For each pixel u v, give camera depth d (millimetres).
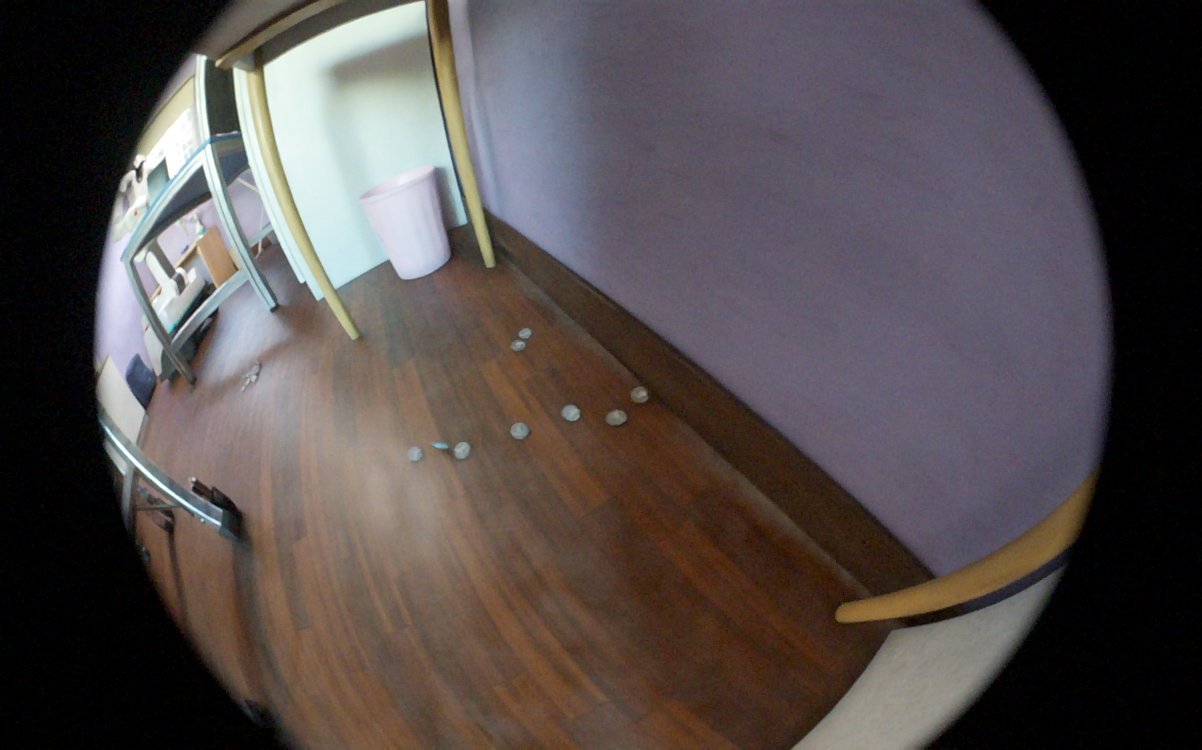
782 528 297
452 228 934
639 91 219
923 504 150
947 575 90
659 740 136
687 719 154
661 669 203
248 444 367
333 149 535
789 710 132
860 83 90
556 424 422
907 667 79
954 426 119
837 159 132
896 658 107
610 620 248
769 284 225
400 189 551
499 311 601
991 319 81
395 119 608
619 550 303
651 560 293
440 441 406
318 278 454
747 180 194
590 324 519
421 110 639
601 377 475
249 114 262
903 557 164
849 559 232
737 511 321
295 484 330
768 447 292
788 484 286
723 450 366
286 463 355
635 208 311
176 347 383
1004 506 70
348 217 681
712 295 285
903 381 153
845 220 149
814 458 256
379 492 344
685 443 391
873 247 141
